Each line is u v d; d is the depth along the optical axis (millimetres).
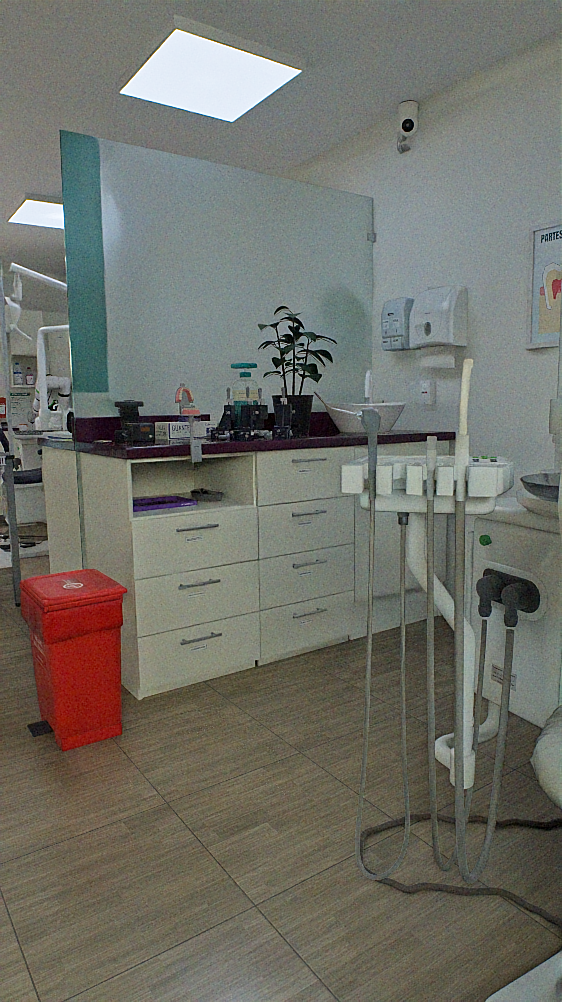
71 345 2590
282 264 3108
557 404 1446
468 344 2972
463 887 1378
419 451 2995
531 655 1357
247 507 2513
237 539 2487
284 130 3293
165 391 2843
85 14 2259
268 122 3195
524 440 2774
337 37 2442
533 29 2383
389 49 2530
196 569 2401
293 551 2646
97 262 2609
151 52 2448
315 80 2777
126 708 2283
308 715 2215
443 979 1165
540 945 1234
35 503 4584
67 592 1981
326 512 2721
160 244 2751
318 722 2164
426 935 1269
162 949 1245
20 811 1690
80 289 2584
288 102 2982
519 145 2648
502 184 2736
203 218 2848
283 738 2062
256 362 3088
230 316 2981
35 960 1217
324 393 3340
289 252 3122
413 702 2298
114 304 2669
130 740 2060
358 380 3459
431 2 2221
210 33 2358
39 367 5177
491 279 2832
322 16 2303
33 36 2386
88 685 2000
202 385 2941
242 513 2486
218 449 2367
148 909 1349
